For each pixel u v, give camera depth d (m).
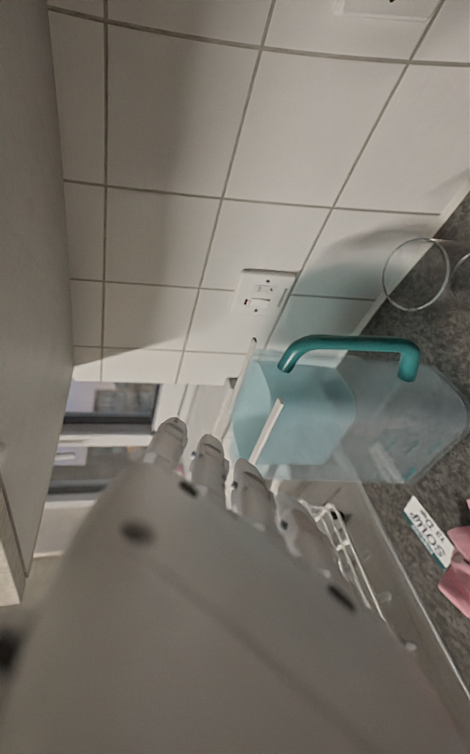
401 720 0.061
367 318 0.604
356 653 0.069
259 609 0.063
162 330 0.603
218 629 0.054
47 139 0.339
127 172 0.424
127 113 0.385
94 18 0.338
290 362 0.417
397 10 0.344
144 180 0.431
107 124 0.391
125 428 1.044
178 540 0.068
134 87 0.371
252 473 0.159
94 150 0.407
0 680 0.052
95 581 0.053
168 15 0.339
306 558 0.119
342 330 0.626
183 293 0.551
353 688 0.060
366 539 0.606
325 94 0.387
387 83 0.386
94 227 0.468
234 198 0.453
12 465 0.299
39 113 0.308
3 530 0.300
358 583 0.589
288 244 0.503
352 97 0.391
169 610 0.052
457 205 0.476
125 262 0.507
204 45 0.353
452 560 0.435
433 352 0.490
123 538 0.062
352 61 0.371
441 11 0.356
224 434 0.840
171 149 0.410
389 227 0.496
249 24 0.347
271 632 0.059
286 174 0.438
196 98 0.380
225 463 0.152
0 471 0.270
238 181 0.439
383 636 0.085
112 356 0.639
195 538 0.072
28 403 0.330
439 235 0.495
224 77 0.370
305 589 0.080
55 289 0.414
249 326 0.608
